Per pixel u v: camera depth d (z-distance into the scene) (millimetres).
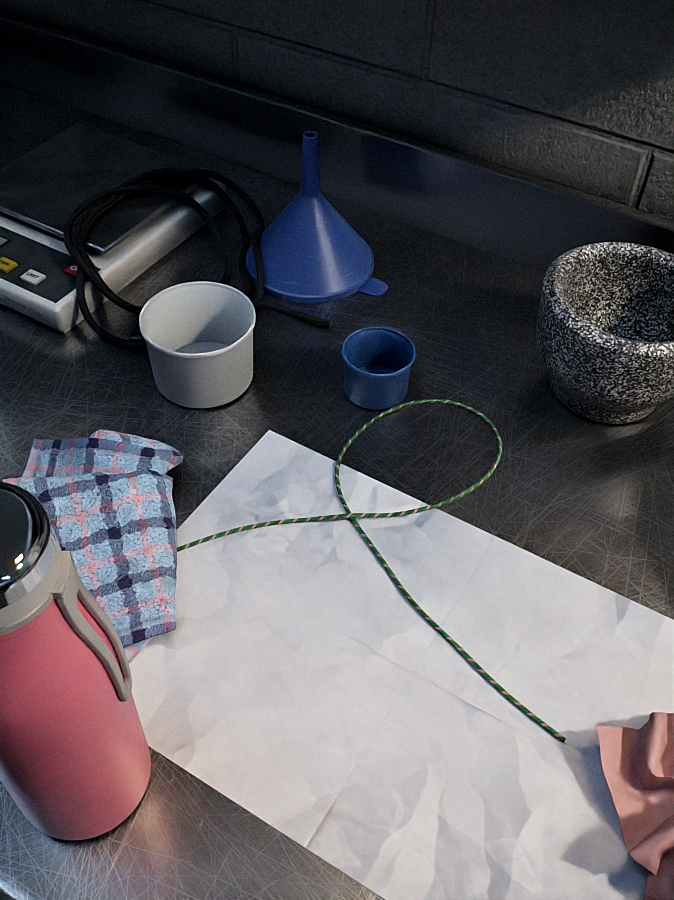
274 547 579
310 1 769
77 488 558
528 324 740
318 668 520
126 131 946
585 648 533
